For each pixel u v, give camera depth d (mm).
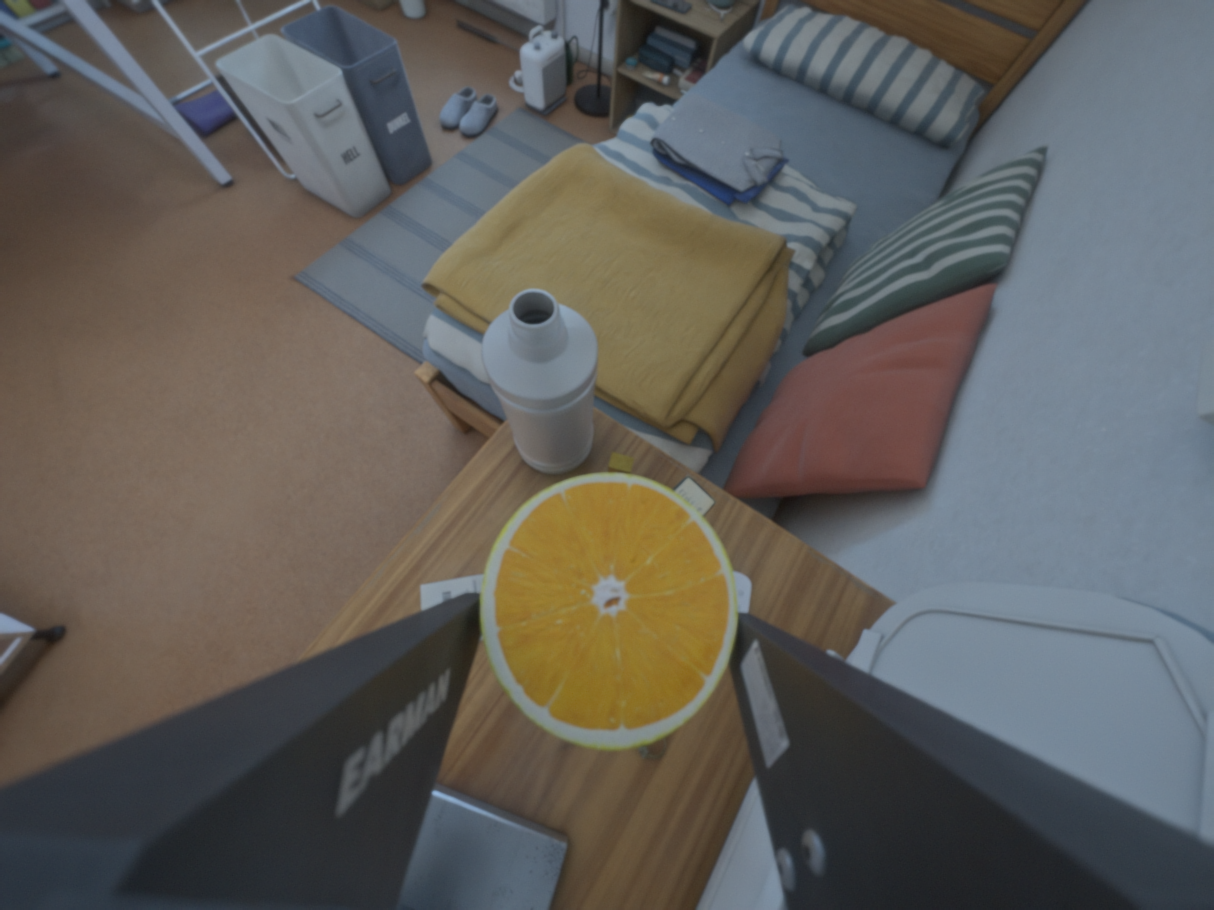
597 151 900
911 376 545
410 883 281
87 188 1580
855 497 635
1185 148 423
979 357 551
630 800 318
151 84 1310
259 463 1239
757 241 799
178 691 1019
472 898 280
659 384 713
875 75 1230
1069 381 382
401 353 1410
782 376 928
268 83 1398
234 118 1776
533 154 1811
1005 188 684
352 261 1530
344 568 1150
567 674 104
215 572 1123
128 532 1143
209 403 1297
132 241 1503
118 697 1005
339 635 345
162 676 1027
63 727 975
